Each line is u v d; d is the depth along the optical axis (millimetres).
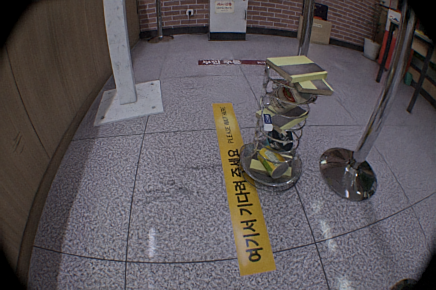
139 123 1059
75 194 722
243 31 2151
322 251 593
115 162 860
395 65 466
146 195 749
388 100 545
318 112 1183
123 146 933
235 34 2169
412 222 613
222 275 551
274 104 656
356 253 568
